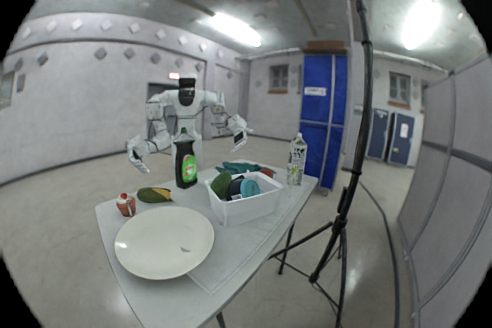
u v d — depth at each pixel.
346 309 0.589
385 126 4.044
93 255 0.742
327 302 0.682
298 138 0.713
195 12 3.067
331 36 3.771
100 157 3.138
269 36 4.621
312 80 1.902
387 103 4.300
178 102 0.912
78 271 0.521
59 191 1.315
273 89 7.311
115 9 1.833
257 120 7.919
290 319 0.605
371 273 0.817
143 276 0.214
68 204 1.164
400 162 3.904
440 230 0.475
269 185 0.573
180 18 3.259
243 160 1.161
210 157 3.868
